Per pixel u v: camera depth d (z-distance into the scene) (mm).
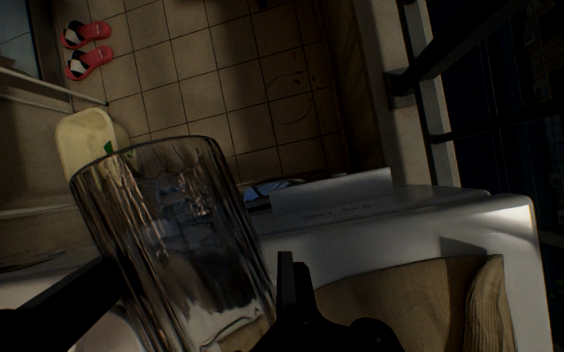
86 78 1082
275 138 989
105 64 1066
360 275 132
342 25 567
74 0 1068
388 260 131
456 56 266
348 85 642
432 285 127
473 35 220
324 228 142
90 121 1009
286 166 990
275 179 368
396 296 130
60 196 977
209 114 1018
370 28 405
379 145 429
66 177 976
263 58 976
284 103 976
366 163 617
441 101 398
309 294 79
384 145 413
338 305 134
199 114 1023
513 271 123
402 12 337
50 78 1035
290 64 964
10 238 784
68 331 76
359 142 651
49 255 255
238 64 990
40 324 68
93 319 87
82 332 82
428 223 127
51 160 968
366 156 601
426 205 151
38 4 1032
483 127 235
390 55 403
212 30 995
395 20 399
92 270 87
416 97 351
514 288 123
